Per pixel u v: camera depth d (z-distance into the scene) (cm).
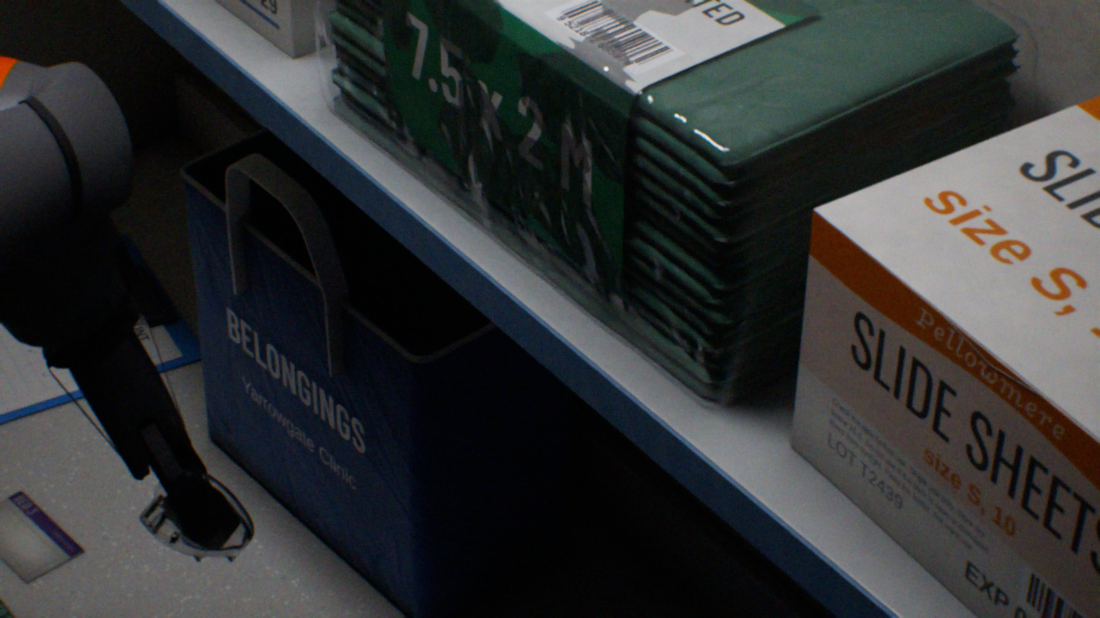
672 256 137.2
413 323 212.5
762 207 134.3
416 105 154.2
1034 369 115.9
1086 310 119.8
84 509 209.1
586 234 142.9
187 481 157.7
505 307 149.3
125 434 157.0
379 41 157.0
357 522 198.1
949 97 139.6
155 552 204.8
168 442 160.5
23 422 218.6
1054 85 144.4
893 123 137.2
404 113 156.0
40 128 140.7
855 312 126.6
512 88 143.5
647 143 134.9
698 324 137.7
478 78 146.4
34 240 140.2
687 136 131.7
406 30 151.5
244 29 174.4
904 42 139.2
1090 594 116.0
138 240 242.1
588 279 146.2
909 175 129.5
